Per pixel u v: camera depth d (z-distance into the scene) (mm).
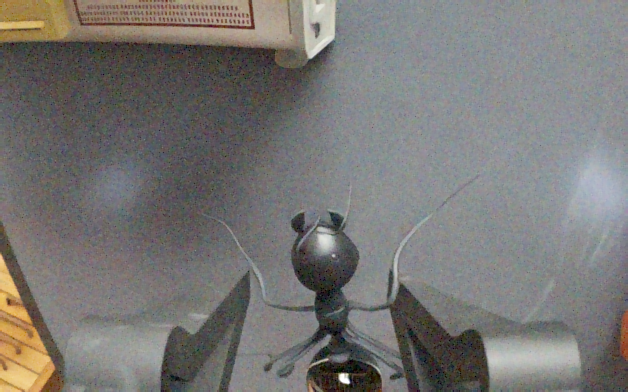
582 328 265
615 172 219
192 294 136
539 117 217
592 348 270
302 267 143
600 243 238
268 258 288
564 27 196
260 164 260
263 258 289
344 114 238
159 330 95
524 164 229
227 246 291
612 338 263
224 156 263
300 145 250
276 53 212
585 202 230
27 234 329
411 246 264
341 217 140
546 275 254
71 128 277
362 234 267
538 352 90
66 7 177
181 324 115
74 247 322
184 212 286
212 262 299
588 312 259
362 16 214
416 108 229
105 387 90
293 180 260
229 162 264
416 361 136
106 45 247
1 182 311
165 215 290
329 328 156
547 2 193
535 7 195
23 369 1241
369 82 228
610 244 237
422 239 260
